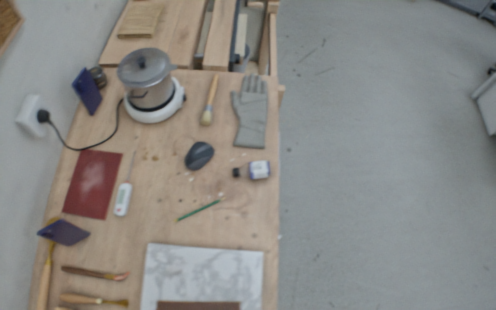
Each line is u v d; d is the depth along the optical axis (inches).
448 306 60.86
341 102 83.01
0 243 20.81
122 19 41.75
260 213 30.90
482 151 82.19
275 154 33.90
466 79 96.45
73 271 25.86
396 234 67.93
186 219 29.93
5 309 20.48
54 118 29.38
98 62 38.66
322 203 69.69
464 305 61.03
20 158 23.79
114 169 31.18
